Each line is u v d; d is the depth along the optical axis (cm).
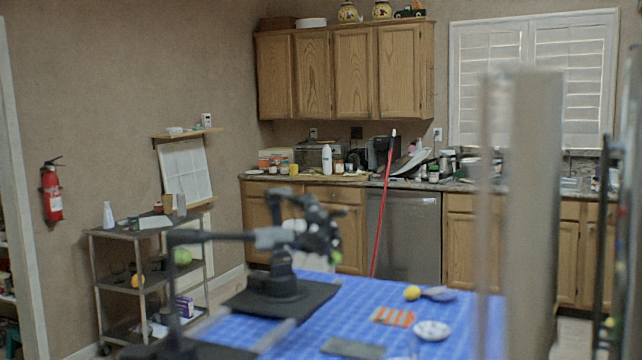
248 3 483.0
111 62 351.8
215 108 448.8
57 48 316.7
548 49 403.2
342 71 451.6
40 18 306.3
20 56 296.9
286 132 523.9
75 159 331.1
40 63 307.6
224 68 456.9
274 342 190.5
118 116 359.0
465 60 433.4
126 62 362.8
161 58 391.3
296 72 470.7
